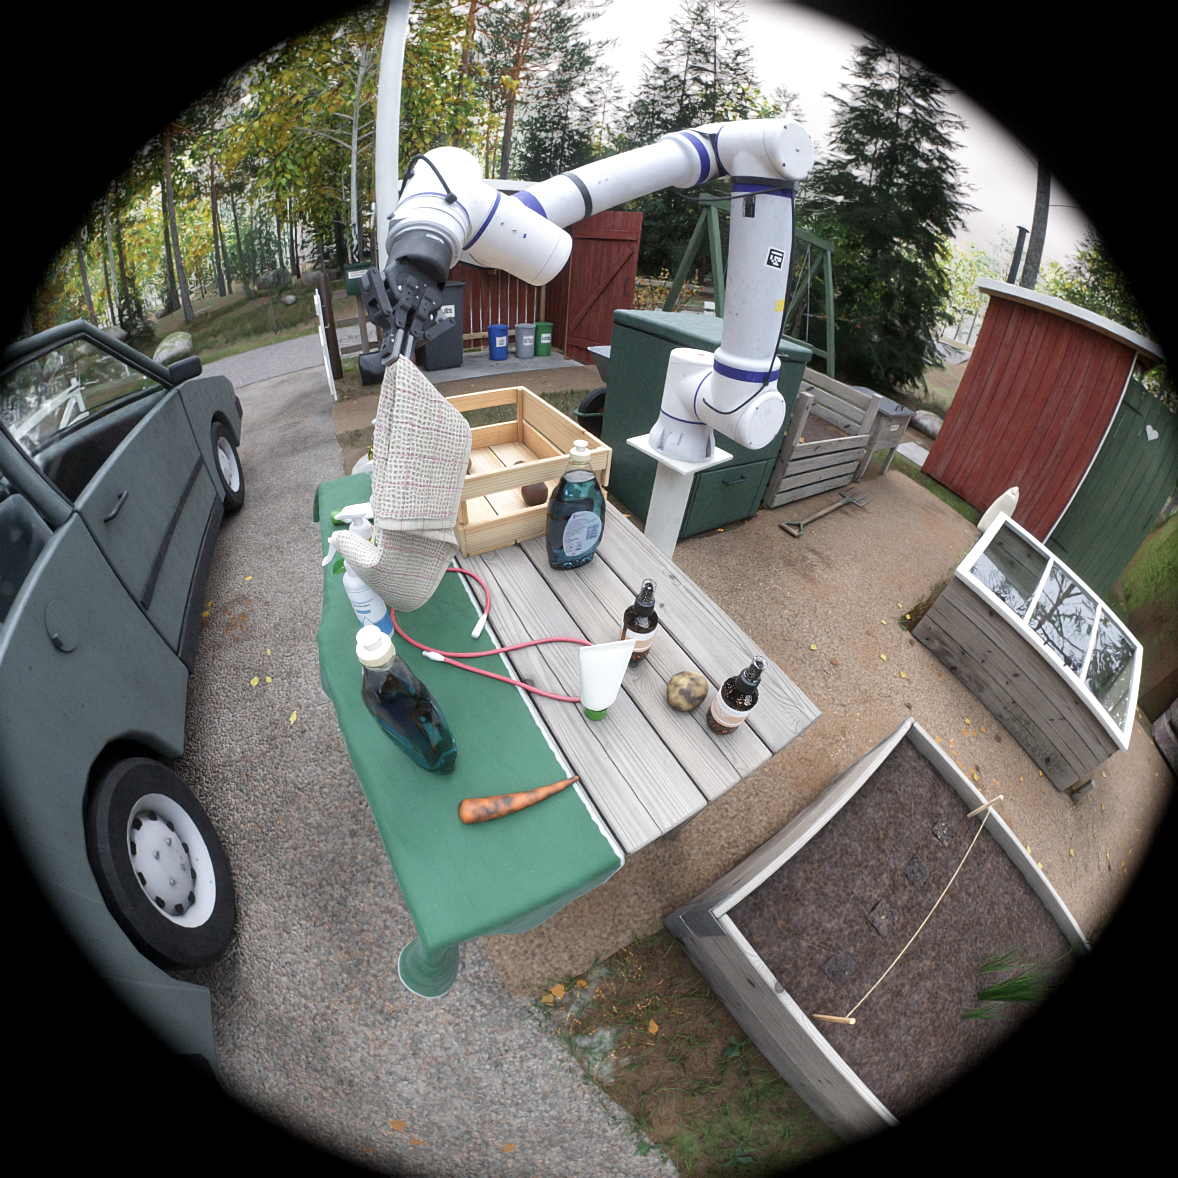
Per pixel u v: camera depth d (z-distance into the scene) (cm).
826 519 245.6
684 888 98.4
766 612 180.1
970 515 290.6
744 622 174.7
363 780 44.3
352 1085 47.2
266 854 89.8
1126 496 163.4
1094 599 121.7
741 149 49.0
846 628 176.1
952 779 83.1
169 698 87.3
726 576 195.9
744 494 216.2
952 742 131.0
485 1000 73.0
